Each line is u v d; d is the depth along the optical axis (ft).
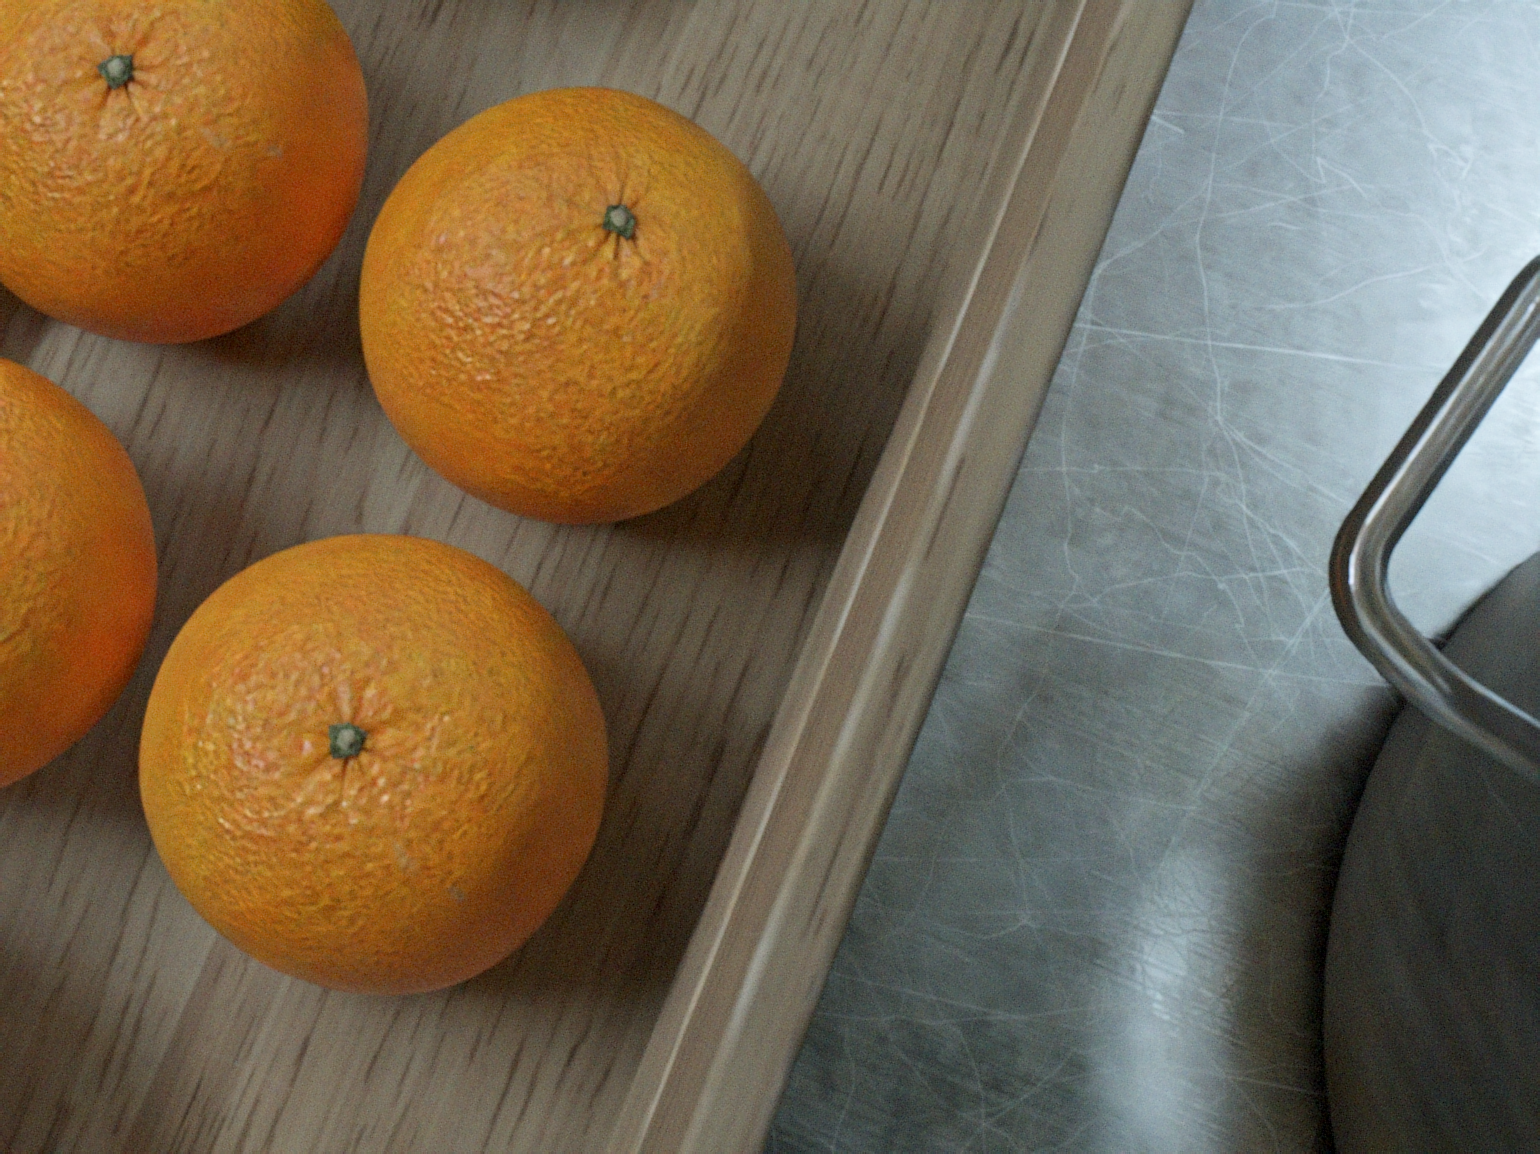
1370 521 1.245
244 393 1.611
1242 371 1.648
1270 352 1.652
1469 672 1.468
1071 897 1.548
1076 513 1.619
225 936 1.379
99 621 1.397
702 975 1.254
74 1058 1.490
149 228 1.433
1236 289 1.665
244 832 1.321
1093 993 1.531
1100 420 1.638
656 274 1.398
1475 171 1.691
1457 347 1.655
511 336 1.392
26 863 1.523
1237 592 1.605
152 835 1.397
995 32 1.690
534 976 1.506
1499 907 1.269
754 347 1.431
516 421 1.406
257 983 1.504
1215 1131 1.508
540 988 1.504
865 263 1.641
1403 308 1.662
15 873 1.521
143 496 1.468
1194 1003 1.530
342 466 1.598
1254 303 1.662
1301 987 1.534
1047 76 1.430
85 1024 1.496
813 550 1.584
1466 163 1.693
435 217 1.425
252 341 1.622
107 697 1.437
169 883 1.521
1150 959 1.538
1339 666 1.592
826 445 1.604
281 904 1.325
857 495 1.595
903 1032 1.524
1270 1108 1.513
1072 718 1.581
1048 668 1.590
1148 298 1.663
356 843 1.310
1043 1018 1.527
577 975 1.507
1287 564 1.611
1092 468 1.628
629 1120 1.338
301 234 1.483
